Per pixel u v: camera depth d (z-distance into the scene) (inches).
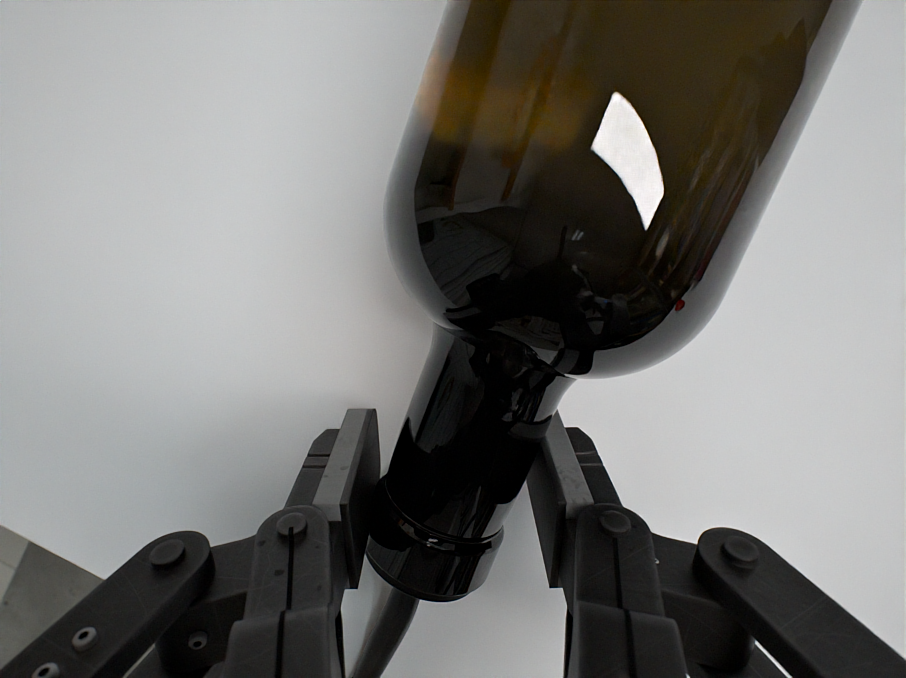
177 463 5.57
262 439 5.55
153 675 3.07
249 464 5.54
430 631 5.36
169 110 5.82
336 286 5.62
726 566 2.90
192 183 5.76
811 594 2.71
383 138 5.70
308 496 3.81
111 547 5.54
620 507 3.39
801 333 5.40
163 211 5.75
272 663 2.20
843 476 5.30
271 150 5.74
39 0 5.97
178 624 2.92
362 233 5.65
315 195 5.69
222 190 5.74
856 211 5.46
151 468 5.58
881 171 5.47
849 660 2.36
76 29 5.93
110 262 5.74
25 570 34.00
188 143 5.79
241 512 5.51
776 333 5.41
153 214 5.75
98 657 2.41
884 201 5.45
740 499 5.32
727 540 3.02
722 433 5.37
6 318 5.75
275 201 5.71
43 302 5.74
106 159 5.82
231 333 5.64
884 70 5.54
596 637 2.30
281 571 2.91
